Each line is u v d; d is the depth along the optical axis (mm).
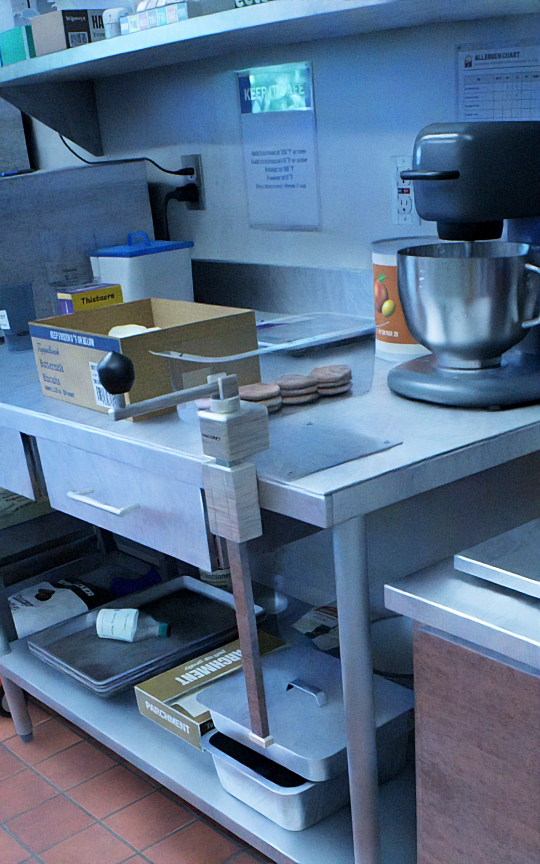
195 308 1446
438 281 1189
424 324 1245
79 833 2066
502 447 1199
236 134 1826
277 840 1612
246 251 1973
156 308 1525
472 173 1119
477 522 1888
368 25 1395
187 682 1921
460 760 1215
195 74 1819
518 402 1277
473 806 1240
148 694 1891
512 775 1158
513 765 1148
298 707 1622
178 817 2095
